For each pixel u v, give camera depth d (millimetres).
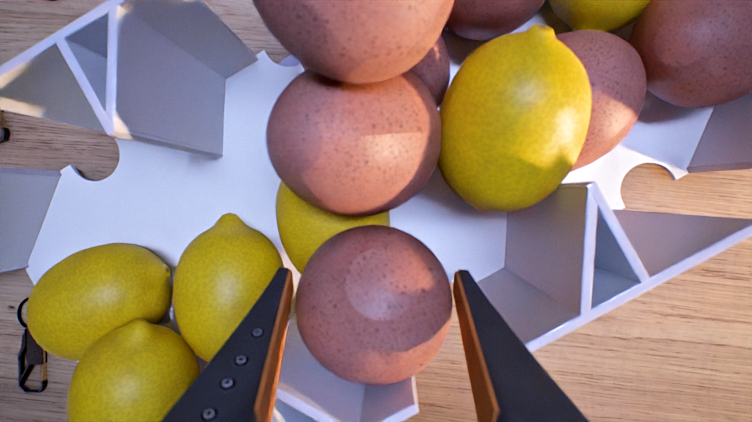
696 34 184
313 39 122
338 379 190
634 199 264
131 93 169
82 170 280
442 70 211
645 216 211
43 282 223
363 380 167
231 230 227
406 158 157
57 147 280
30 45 280
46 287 220
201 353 220
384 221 221
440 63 209
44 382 281
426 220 257
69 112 207
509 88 154
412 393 165
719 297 263
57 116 205
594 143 203
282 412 165
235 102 261
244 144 261
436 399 273
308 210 206
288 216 211
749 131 215
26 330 280
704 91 200
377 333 153
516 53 157
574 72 157
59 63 171
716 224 164
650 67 203
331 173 146
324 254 170
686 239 165
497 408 122
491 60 160
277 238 262
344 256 162
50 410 285
